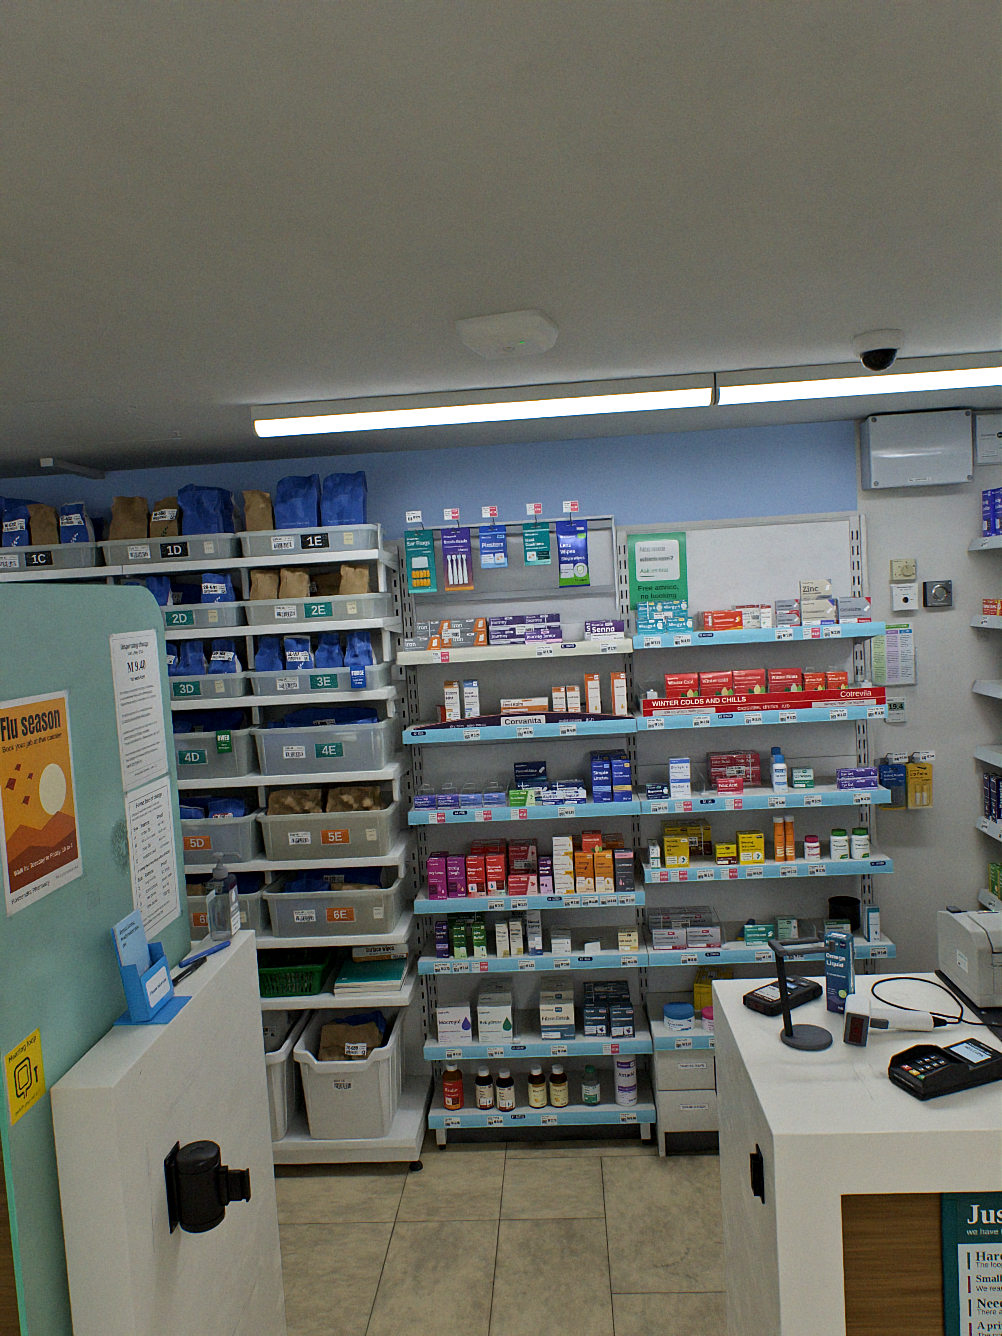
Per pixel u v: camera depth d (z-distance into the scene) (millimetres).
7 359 1898
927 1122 1503
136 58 904
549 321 1834
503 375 2290
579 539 3113
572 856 3250
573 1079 3374
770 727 3311
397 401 2440
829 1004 1906
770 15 896
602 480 3307
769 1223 1564
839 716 3009
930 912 3353
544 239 1427
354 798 3062
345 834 3031
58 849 1587
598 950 3154
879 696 3005
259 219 1292
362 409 2447
